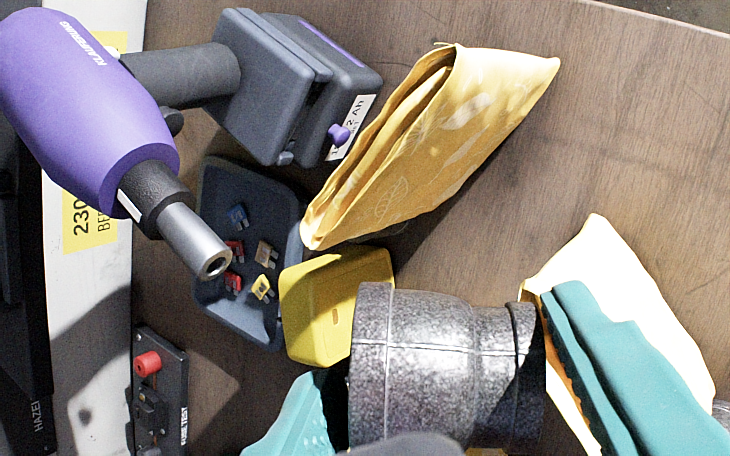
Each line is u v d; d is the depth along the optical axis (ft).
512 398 0.416
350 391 0.405
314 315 1.137
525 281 0.746
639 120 1.000
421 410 0.408
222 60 1.094
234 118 1.194
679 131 0.967
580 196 1.088
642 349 0.313
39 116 0.742
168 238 0.732
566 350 0.357
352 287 1.218
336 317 1.185
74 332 1.793
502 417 0.419
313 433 0.406
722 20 3.232
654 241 1.029
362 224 0.912
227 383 1.772
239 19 1.143
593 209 1.079
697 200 0.974
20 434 1.696
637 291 0.898
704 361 1.017
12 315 1.293
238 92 1.173
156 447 2.021
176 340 1.872
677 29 0.931
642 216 1.032
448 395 0.410
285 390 1.634
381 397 0.403
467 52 0.728
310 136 1.207
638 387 0.277
